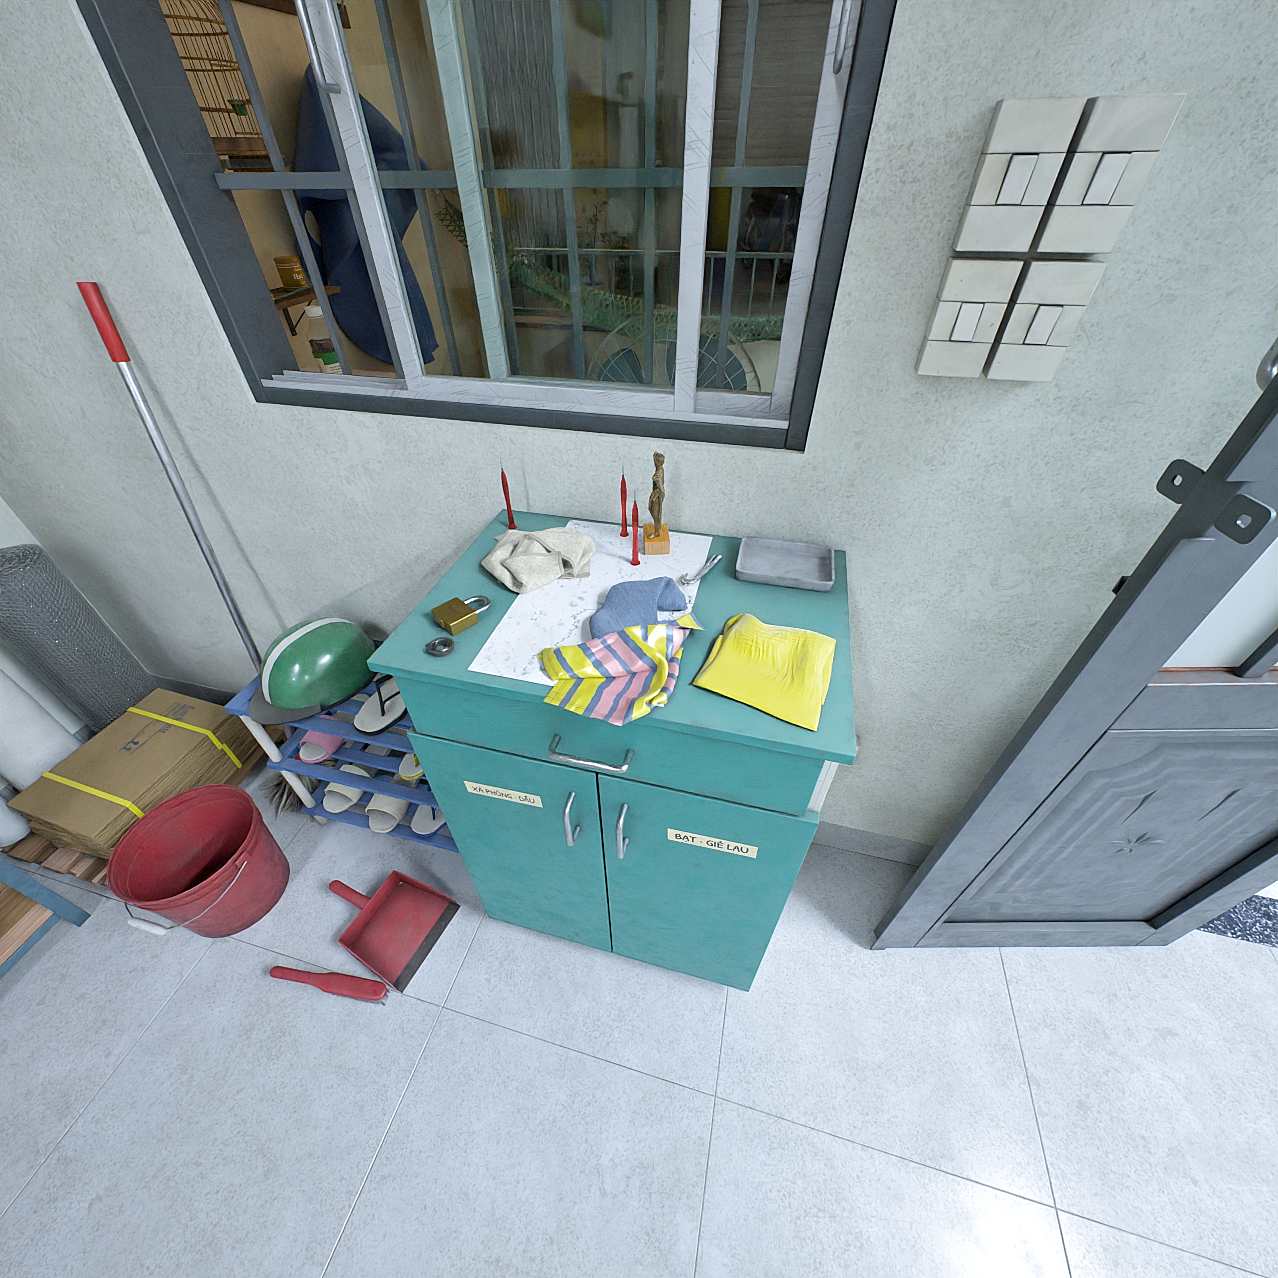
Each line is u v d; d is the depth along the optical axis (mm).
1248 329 610
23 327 1042
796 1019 1178
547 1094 1090
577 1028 1171
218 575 1232
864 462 807
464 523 1075
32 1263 931
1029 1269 911
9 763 1373
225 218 893
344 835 1512
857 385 744
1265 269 577
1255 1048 1129
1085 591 846
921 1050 1134
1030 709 1015
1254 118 515
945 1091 1084
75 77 746
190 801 1331
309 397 991
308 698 1158
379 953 1283
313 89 1919
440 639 738
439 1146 1035
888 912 1219
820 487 848
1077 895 1122
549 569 836
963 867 1004
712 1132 1044
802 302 739
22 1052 1153
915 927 1188
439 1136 1045
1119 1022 1166
